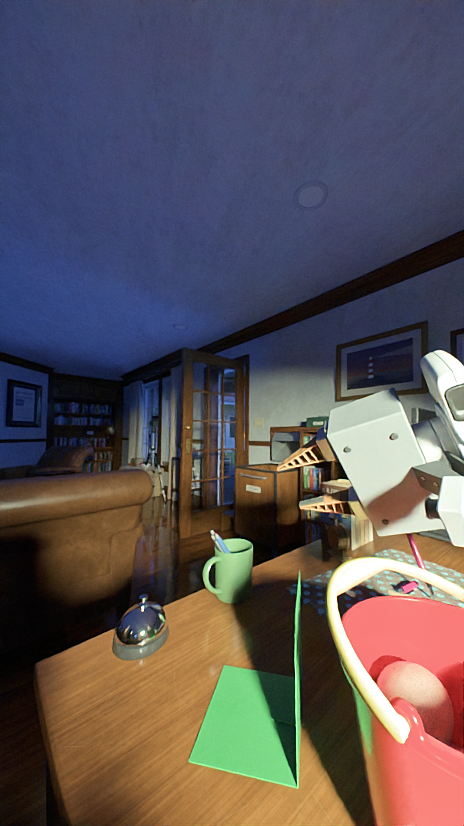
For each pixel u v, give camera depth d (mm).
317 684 393
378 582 647
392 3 920
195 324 3408
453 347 1965
